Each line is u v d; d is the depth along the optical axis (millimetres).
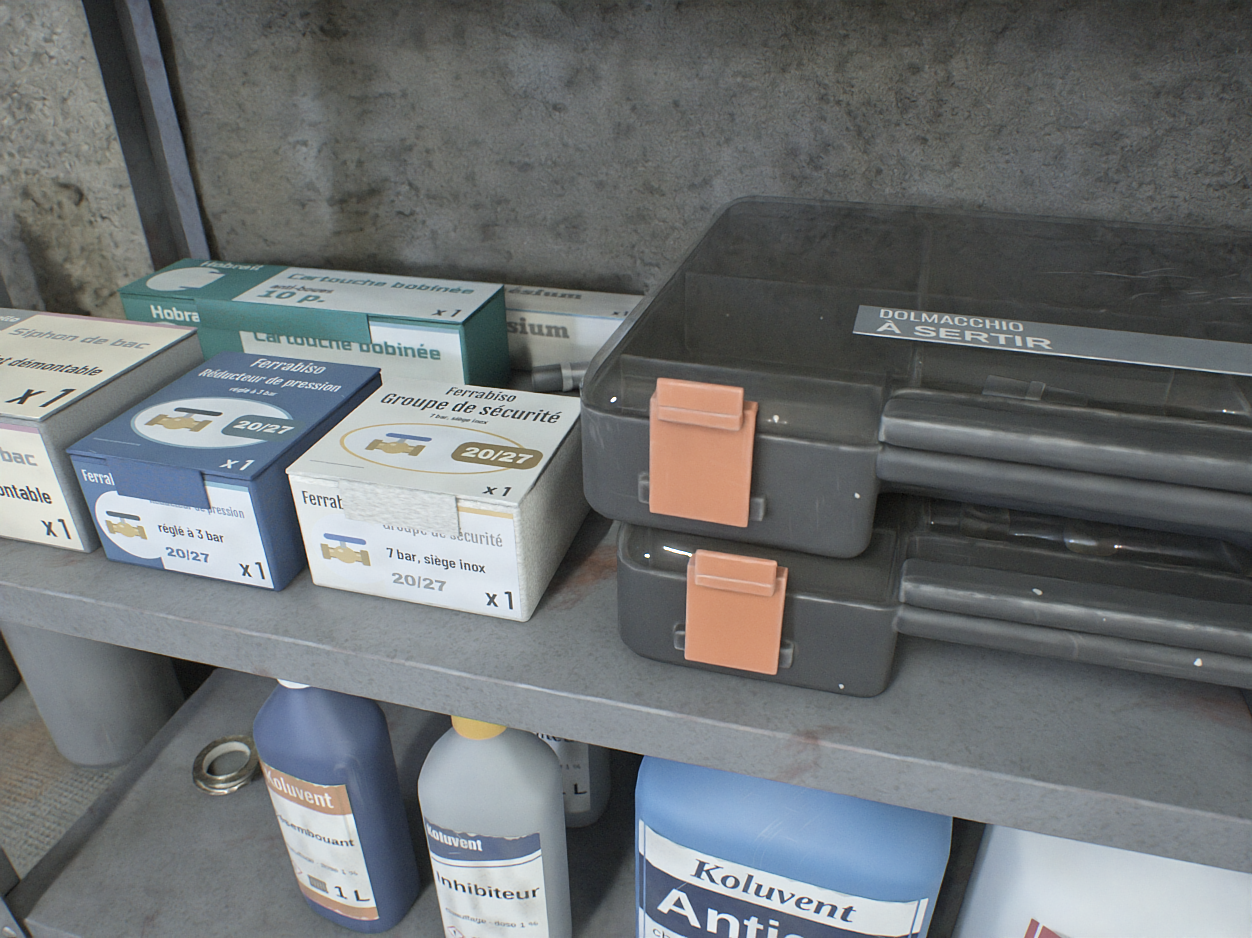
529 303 685
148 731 1009
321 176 752
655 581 392
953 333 392
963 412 333
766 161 664
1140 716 389
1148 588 396
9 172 830
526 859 576
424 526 428
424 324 596
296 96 725
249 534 451
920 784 376
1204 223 601
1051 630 356
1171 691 401
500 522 417
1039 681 408
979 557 410
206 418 485
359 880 650
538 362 694
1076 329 395
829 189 666
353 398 513
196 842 759
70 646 914
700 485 356
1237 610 343
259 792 804
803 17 604
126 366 508
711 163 672
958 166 632
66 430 472
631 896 714
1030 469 325
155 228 786
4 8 752
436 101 700
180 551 472
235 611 456
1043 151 612
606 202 709
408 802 794
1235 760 367
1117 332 392
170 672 1039
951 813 380
